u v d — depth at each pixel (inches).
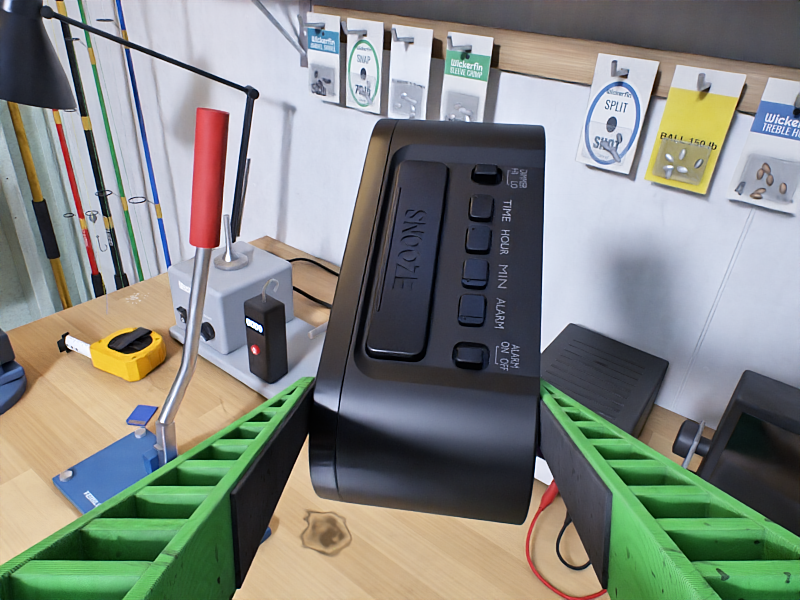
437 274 6.57
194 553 3.10
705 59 21.43
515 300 6.34
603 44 23.39
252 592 18.31
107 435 23.79
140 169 50.76
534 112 26.92
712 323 25.59
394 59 28.01
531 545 20.73
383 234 6.90
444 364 6.02
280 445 4.87
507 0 25.70
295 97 35.94
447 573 19.47
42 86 25.47
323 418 5.85
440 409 5.74
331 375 5.97
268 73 36.59
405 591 18.77
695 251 24.88
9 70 24.42
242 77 38.21
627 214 26.07
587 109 23.48
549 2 24.65
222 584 3.53
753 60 21.07
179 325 29.55
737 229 23.54
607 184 26.11
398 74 28.19
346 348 6.11
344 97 33.55
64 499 20.83
